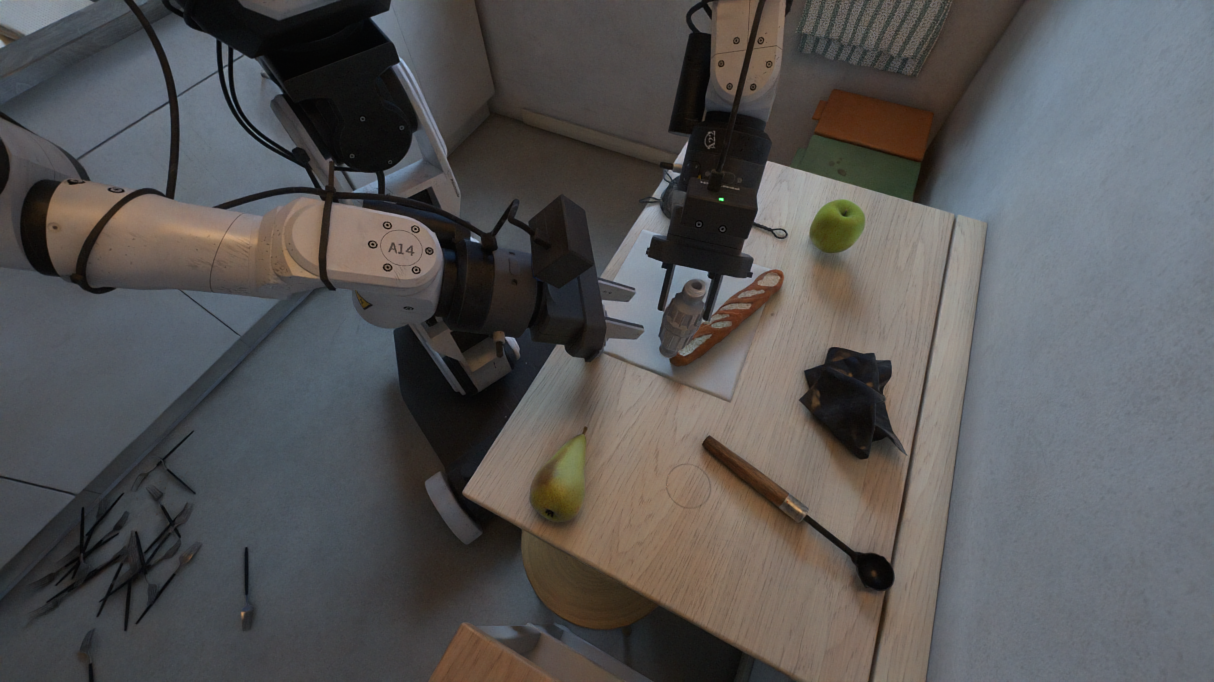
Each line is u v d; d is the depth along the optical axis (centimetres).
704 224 44.4
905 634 51.4
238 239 34.5
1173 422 35.1
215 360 143.7
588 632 116.5
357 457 140.4
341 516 131.9
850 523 57.3
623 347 70.8
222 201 128.5
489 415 128.1
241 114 61.2
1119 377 41.5
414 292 39.1
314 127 59.0
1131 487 36.2
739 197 43.9
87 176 36.6
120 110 103.2
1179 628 29.3
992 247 76.4
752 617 52.6
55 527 128.1
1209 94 45.0
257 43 45.5
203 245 33.5
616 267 78.8
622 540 57.0
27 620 120.5
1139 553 33.5
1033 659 38.3
